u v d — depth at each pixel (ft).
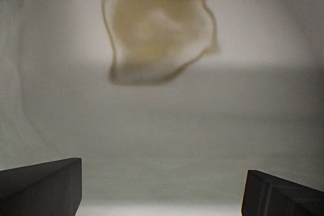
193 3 1.313
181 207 0.914
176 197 0.942
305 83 1.356
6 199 0.204
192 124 1.324
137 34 1.310
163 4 1.301
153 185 1.005
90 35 1.298
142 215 0.908
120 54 1.312
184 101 1.333
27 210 0.230
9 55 1.073
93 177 1.045
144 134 1.306
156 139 1.305
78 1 1.285
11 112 1.076
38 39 1.256
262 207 0.272
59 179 0.275
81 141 1.275
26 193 0.226
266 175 0.285
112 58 1.311
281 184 0.260
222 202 0.930
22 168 0.268
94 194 0.948
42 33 1.259
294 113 1.355
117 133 1.302
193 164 1.150
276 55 1.344
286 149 1.276
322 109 1.363
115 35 1.306
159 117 1.323
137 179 1.039
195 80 1.332
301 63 1.352
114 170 1.094
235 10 1.323
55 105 1.286
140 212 0.908
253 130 1.332
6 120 1.035
